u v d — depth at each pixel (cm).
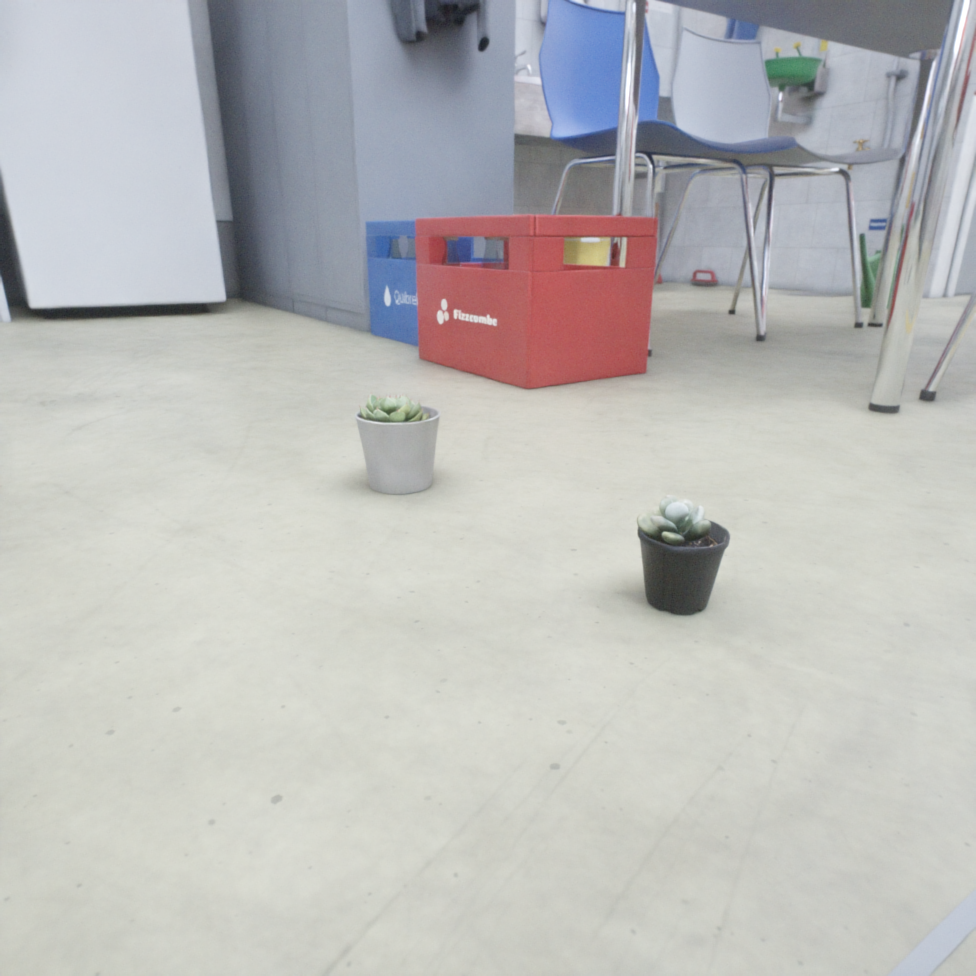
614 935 28.1
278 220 240.8
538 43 345.7
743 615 51.6
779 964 27.1
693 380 135.6
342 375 138.7
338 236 203.1
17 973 26.8
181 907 29.2
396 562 59.5
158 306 264.1
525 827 33.1
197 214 228.0
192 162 223.4
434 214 201.3
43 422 102.7
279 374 139.2
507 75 202.2
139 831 32.9
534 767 36.7
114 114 209.3
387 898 29.6
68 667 45.1
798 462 86.5
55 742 38.6
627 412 110.8
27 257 207.2
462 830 32.9
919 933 28.4
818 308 269.7
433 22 186.7
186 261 229.9
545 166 366.6
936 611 52.4
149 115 214.0
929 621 51.0
